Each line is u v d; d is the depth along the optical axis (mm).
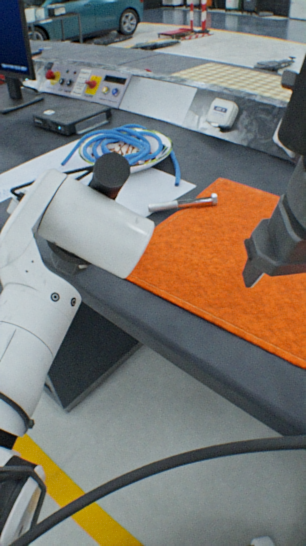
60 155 986
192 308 575
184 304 582
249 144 992
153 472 146
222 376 494
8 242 303
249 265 405
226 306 576
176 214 757
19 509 196
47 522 137
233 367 501
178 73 1577
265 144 969
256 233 362
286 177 871
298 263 350
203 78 1510
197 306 578
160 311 578
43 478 238
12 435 264
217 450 140
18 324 283
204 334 544
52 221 341
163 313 575
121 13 7478
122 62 1780
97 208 348
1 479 194
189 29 7703
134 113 1199
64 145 1035
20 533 212
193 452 144
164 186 846
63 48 2192
